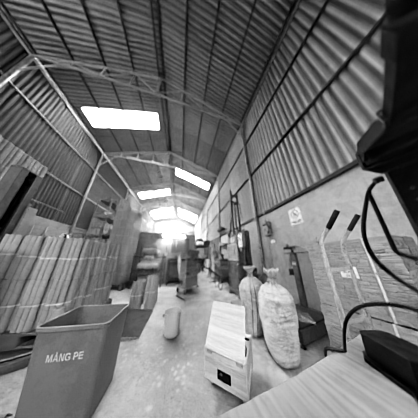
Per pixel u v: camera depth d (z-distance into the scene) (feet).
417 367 0.566
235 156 17.123
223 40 10.030
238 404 2.321
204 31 9.864
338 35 5.081
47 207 11.460
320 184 5.594
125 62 11.597
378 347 0.742
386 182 3.552
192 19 9.486
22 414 1.649
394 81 0.378
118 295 9.070
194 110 15.978
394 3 0.277
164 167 27.658
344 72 4.825
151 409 2.219
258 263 10.045
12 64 7.874
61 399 1.853
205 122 16.968
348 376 0.713
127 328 4.771
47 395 1.810
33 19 7.768
